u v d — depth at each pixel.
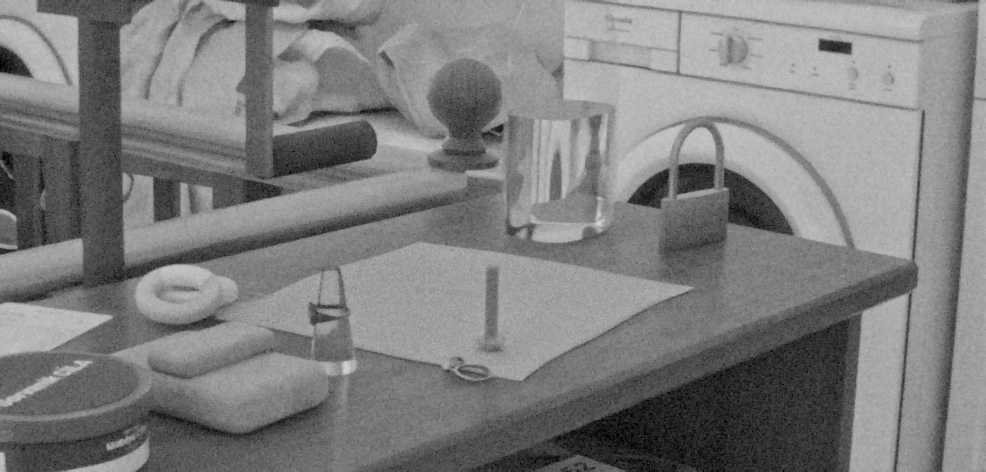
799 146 2.541
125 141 1.753
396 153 1.544
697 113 2.644
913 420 2.556
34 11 3.583
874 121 2.456
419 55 3.166
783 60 2.527
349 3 3.322
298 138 1.167
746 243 1.254
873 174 2.471
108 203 1.132
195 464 0.827
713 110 2.625
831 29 2.475
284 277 1.144
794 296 1.124
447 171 1.477
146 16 3.416
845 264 1.203
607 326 1.050
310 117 3.341
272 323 1.042
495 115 1.485
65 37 3.528
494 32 3.344
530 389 0.942
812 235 2.497
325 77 3.319
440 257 1.195
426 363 0.981
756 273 1.176
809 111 2.521
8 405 0.783
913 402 2.546
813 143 2.525
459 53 3.295
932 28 2.401
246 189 1.657
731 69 2.586
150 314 1.036
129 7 1.005
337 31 3.345
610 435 1.378
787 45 2.519
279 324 1.040
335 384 0.943
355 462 0.835
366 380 0.951
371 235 1.255
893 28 2.399
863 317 2.518
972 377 2.548
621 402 0.973
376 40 3.815
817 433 1.256
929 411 2.589
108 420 0.785
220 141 1.650
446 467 0.871
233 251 1.284
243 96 3.183
